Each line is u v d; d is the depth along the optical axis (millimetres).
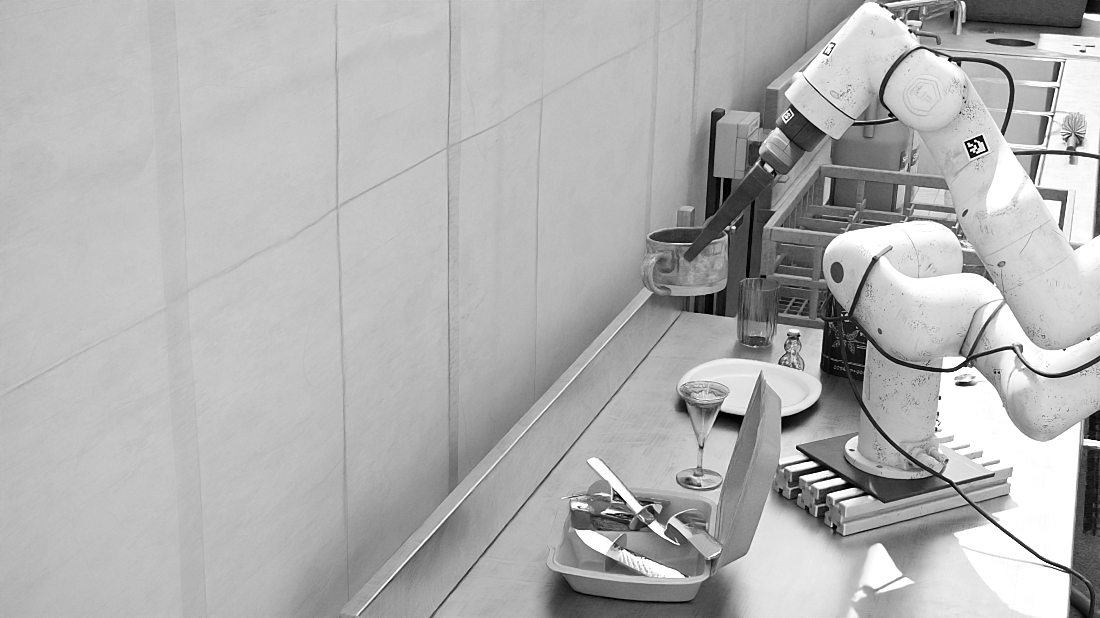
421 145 1796
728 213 1658
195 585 1425
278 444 1539
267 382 1502
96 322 1228
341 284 1638
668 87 2824
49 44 1129
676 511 1926
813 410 2299
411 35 1726
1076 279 1594
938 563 1865
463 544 1789
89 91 1180
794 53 4002
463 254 1962
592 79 2382
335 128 1581
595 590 1764
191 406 1379
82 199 1191
